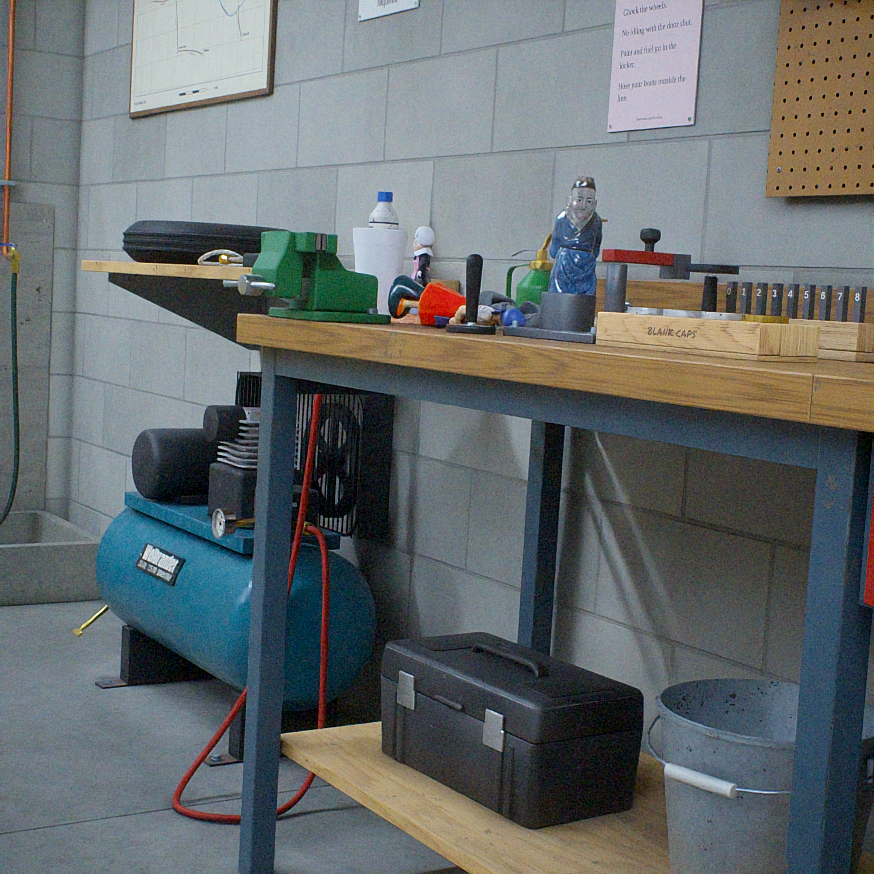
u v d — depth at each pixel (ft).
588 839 6.701
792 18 7.161
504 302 7.467
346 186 10.974
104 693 11.146
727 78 7.644
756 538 7.478
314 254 7.078
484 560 9.488
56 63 15.523
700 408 4.961
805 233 7.199
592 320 6.361
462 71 9.686
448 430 9.835
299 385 7.900
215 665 9.765
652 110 8.107
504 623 9.306
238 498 9.989
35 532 15.805
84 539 14.542
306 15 11.492
